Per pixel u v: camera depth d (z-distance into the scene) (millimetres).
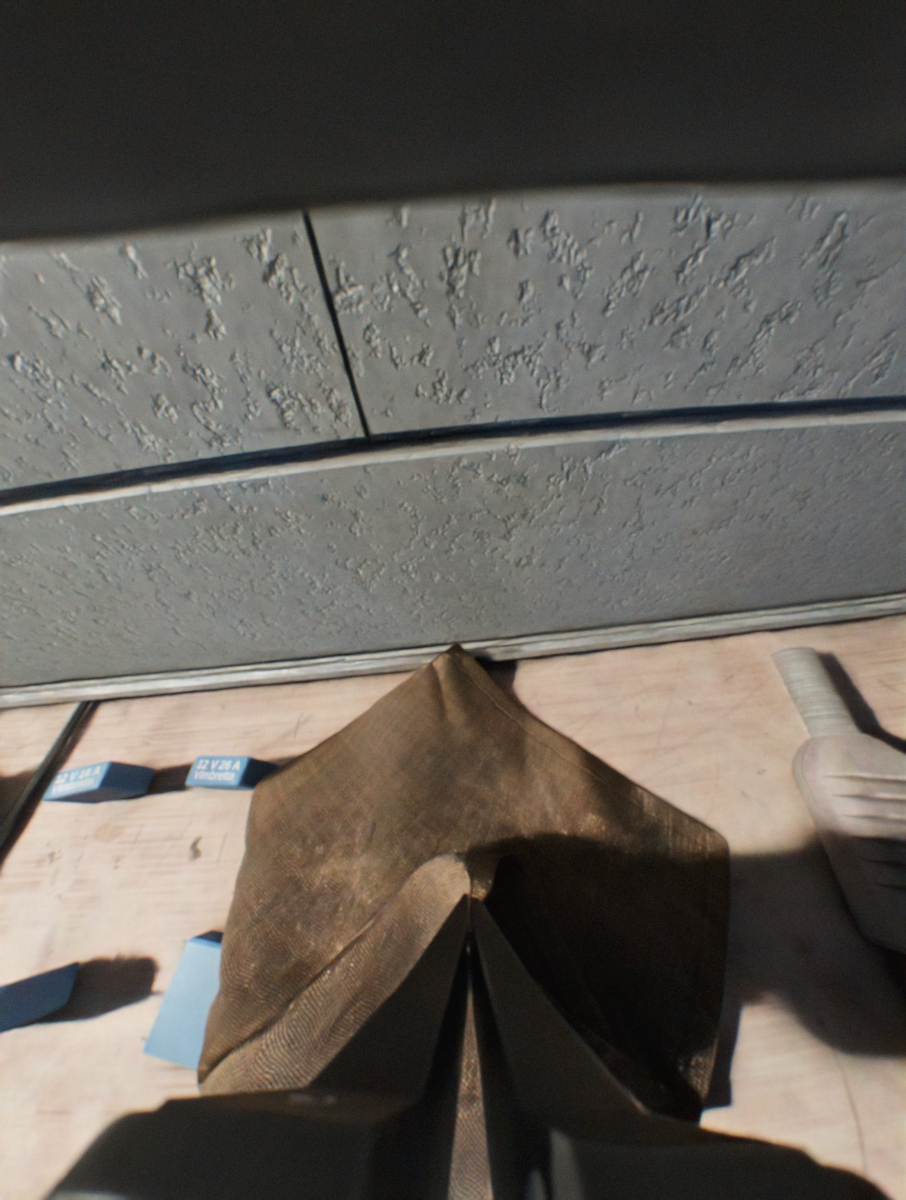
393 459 95
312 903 109
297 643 177
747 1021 91
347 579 137
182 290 60
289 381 75
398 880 110
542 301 67
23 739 172
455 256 60
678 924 99
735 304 69
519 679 177
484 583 147
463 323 69
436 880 102
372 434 88
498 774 136
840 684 159
